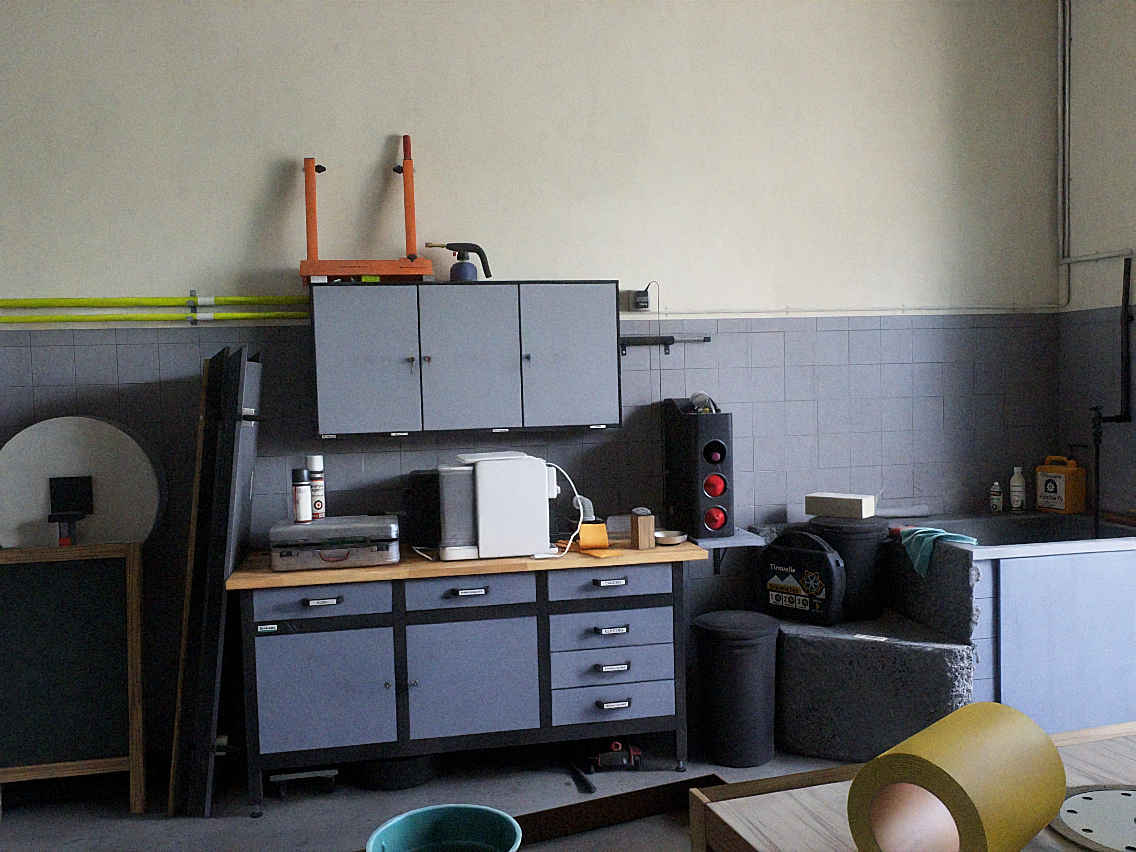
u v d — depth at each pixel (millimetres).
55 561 3507
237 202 3882
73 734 3477
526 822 1356
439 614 3519
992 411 4530
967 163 4455
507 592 3561
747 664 3715
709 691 3786
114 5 3765
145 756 3541
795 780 700
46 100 3738
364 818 3408
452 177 4032
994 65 4456
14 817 3500
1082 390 4431
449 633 3529
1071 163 4459
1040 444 4585
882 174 4382
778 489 4355
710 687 3779
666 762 3825
